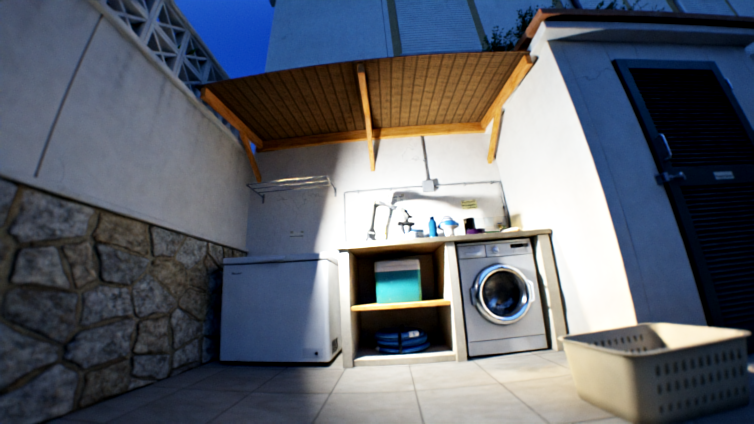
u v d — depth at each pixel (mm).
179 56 1782
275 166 2853
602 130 1412
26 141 861
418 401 1097
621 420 731
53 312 907
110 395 1091
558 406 894
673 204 1259
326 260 1989
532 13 3131
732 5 3151
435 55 1770
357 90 2147
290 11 3553
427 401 1089
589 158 1387
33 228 861
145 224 1423
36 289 863
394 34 3260
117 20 1202
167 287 1551
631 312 1159
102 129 1184
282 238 2631
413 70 1924
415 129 2799
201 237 1897
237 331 1823
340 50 3249
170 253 1596
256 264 1944
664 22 1508
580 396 923
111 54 1217
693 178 1270
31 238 851
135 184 1384
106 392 1073
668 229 1234
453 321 1734
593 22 1519
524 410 904
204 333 1851
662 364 681
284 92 2074
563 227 1683
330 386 1353
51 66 939
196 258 1847
